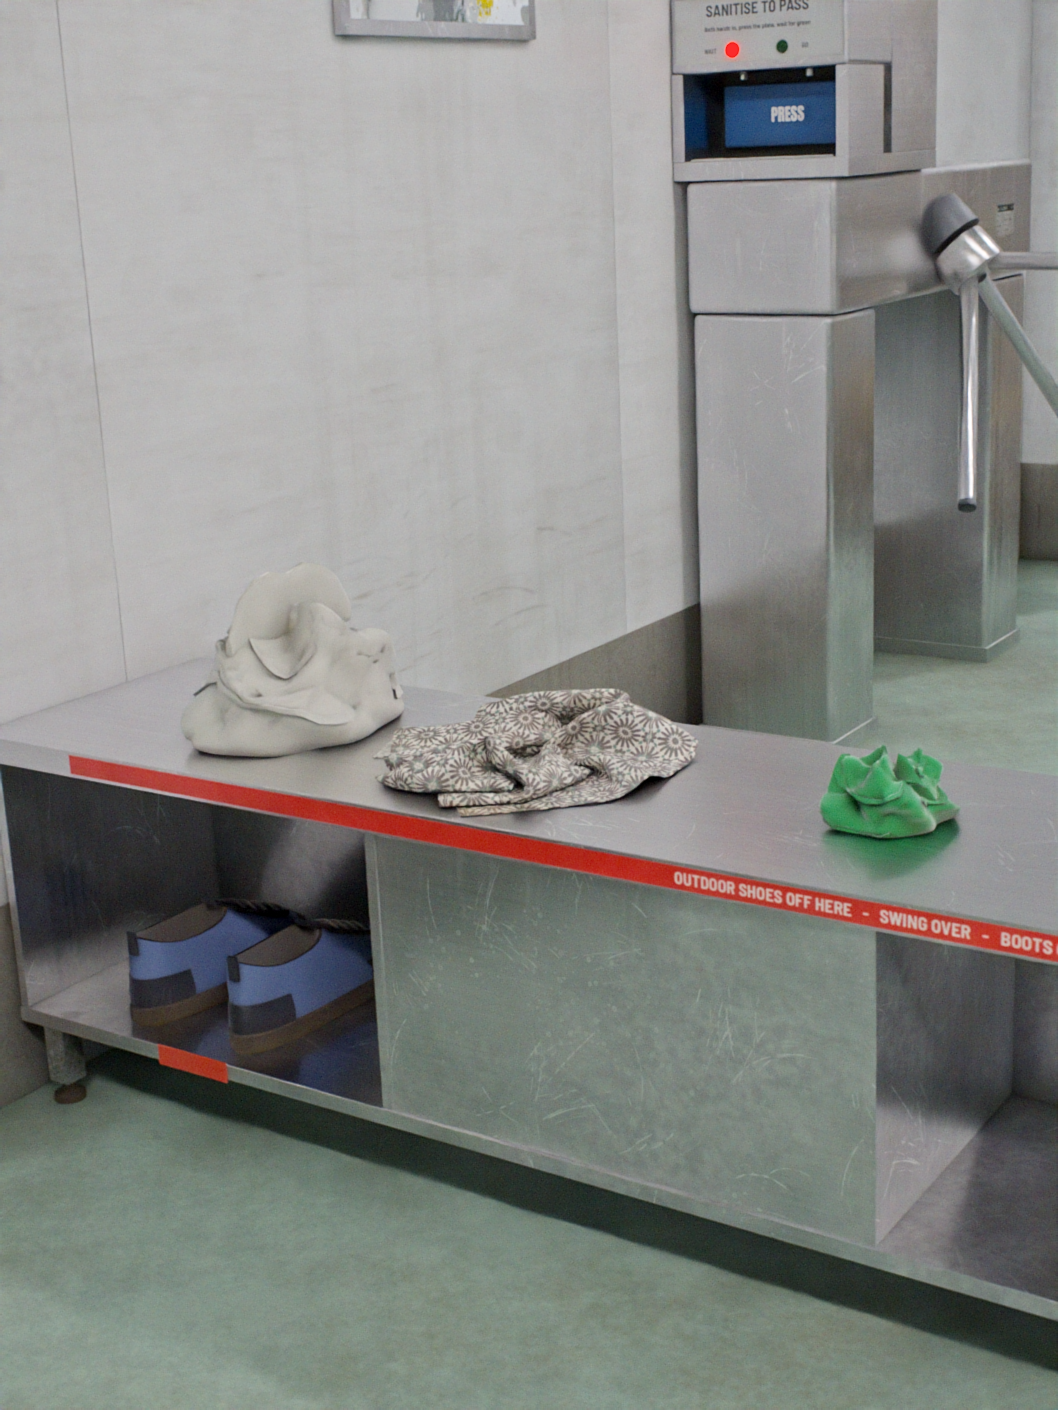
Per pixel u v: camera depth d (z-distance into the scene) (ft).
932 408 12.997
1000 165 12.359
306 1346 6.024
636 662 11.276
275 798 6.512
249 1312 6.214
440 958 6.356
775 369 10.942
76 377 7.520
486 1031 6.325
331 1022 7.325
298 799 6.455
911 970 5.683
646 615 11.329
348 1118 7.422
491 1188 6.880
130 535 7.852
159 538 7.989
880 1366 5.802
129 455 7.797
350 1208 6.793
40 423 7.398
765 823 5.967
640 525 11.155
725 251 10.930
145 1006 7.328
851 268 10.743
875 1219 5.675
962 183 11.879
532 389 10.095
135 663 7.958
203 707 6.922
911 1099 5.801
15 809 7.407
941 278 11.745
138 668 7.975
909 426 13.117
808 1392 5.698
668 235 11.041
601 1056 6.089
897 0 10.677
